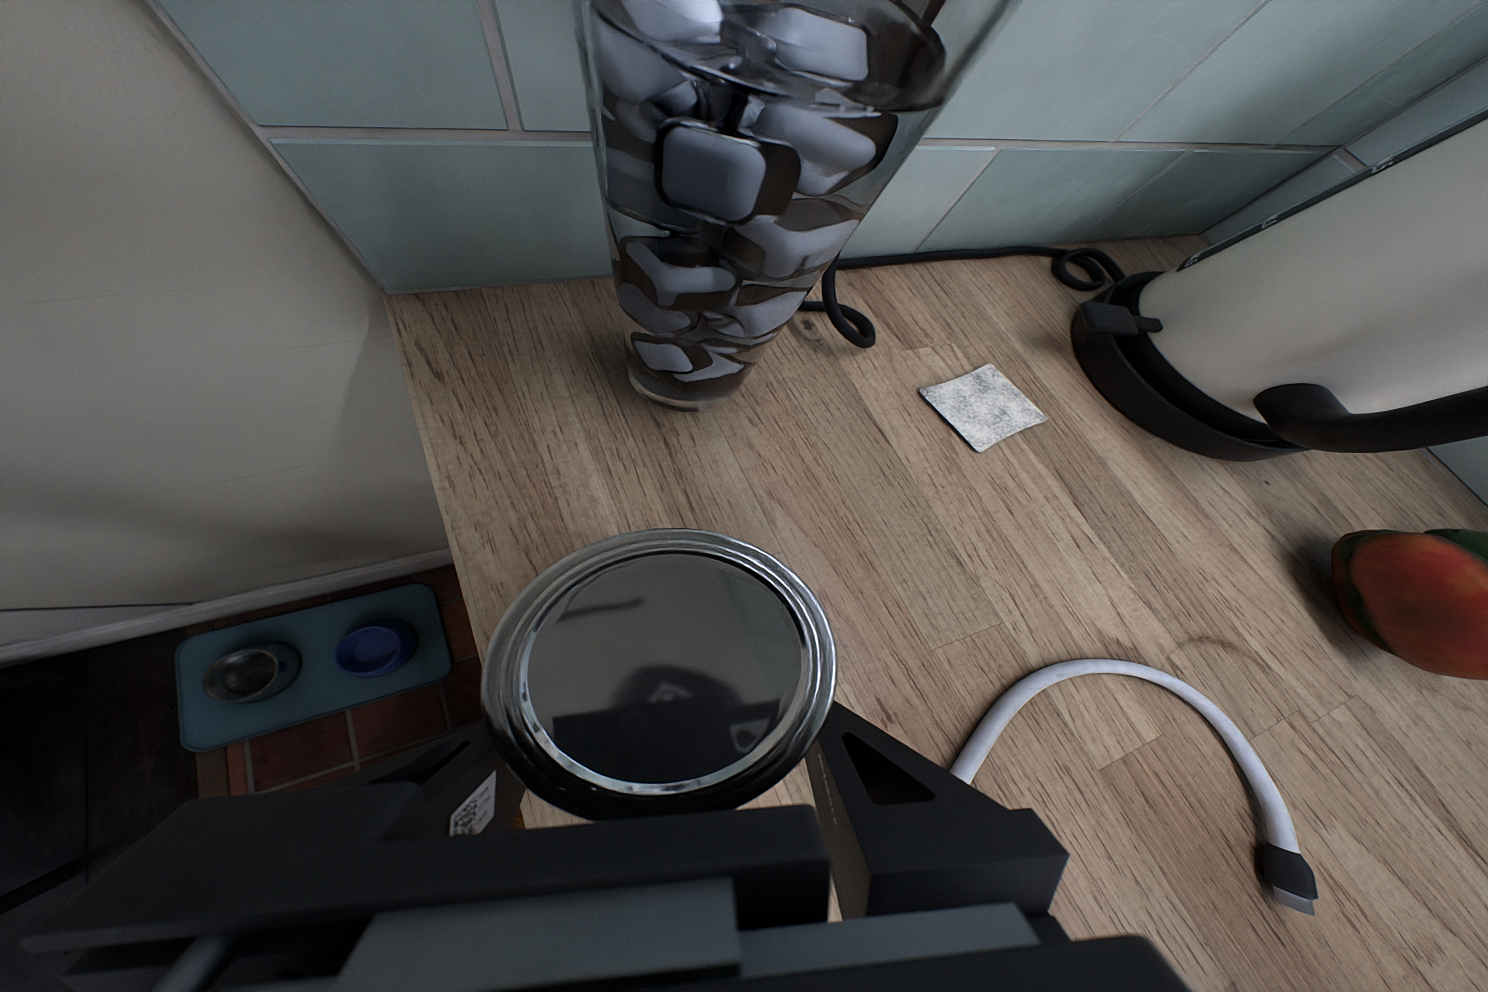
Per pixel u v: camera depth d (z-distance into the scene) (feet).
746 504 0.656
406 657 2.878
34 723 2.481
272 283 0.628
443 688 2.899
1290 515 0.864
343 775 2.639
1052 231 1.012
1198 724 0.653
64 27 0.353
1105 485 0.804
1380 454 0.996
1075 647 0.665
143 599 2.081
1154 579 0.742
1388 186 0.595
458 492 0.585
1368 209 0.604
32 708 2.503
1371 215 0.600
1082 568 0.723
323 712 2.725
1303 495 0.894
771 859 0.168
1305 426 0.646
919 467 0.742
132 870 0.171
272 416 0.938
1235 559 0.792
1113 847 0.564
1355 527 0.885
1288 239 0.676
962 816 0.247
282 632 2.845
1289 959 0.550
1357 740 0.692
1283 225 0.695
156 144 0.441
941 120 0.637
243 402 0.867
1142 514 0.793
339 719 2.738
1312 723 0.689
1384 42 0.718
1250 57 0.675
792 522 0.658
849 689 0.579
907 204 0.791
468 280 0.692
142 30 0.365
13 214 0.466
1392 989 0.559
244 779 2.551
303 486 1.324
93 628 2.308
